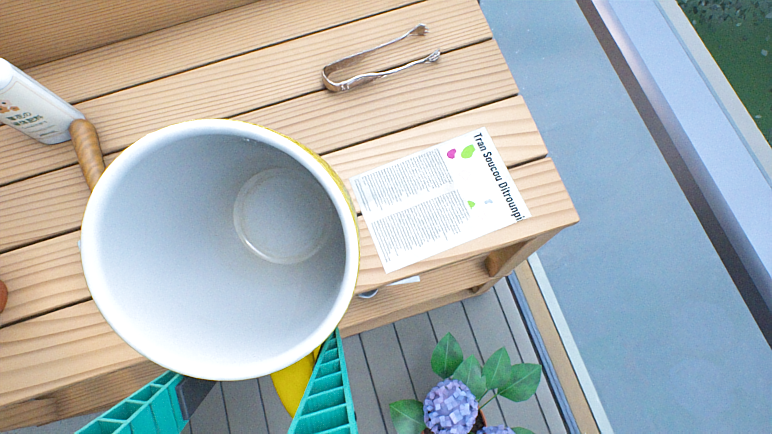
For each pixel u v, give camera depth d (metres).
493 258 0.747
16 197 0.516
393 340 1.138
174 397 0.140
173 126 0.128
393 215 0.485
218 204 0.216
